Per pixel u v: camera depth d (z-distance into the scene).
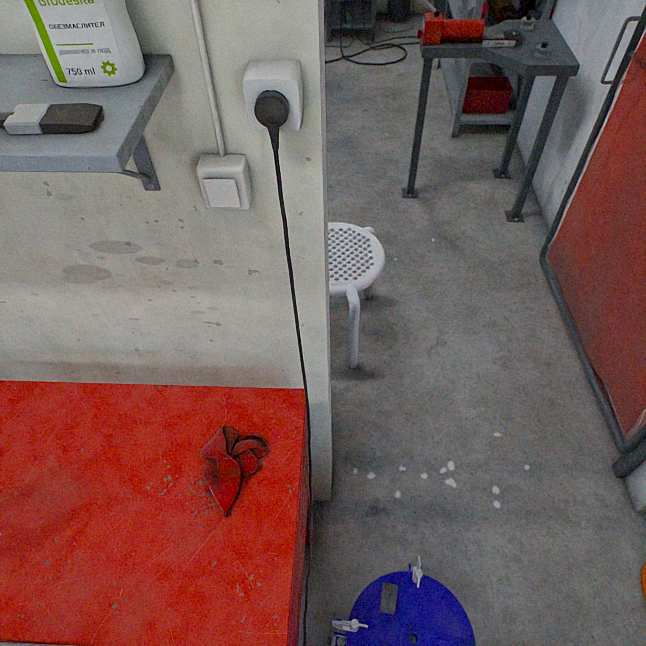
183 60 0.615
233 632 0.747
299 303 0.959
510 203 2.825
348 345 2.032
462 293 2.400
